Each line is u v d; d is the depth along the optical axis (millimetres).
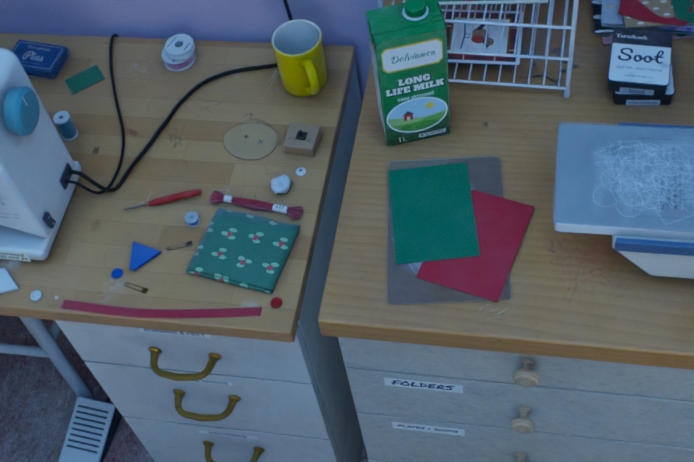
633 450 1419
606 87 1347
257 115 1565
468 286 1187
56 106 1626
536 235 1222
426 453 1555
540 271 1192
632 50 1323
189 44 1630
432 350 1269
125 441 2094
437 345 1188
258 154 1516
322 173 1483
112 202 1496
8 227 1452
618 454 1439
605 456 1453
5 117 1279
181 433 1764
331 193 1539
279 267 1383
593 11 1421
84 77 1655
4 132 1297
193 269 1398
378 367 1334
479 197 1260
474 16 1346
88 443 2057
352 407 1869
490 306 1172
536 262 1200
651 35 1335
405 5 1185
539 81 1366
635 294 1160
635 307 1150
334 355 1657
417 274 1204
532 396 1330
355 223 1263
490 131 1325
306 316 1427
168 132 1565
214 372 1526
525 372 1223
